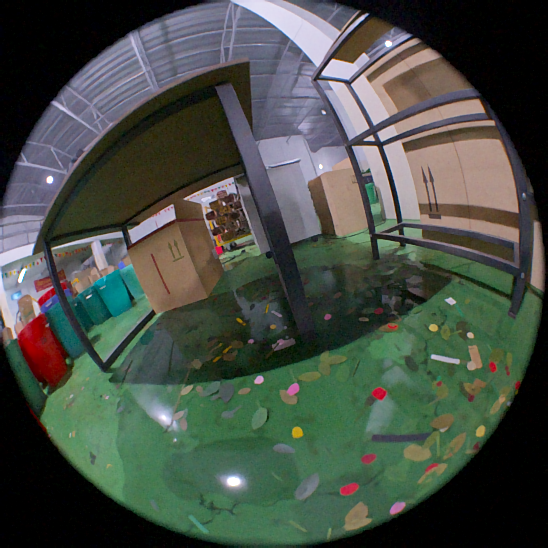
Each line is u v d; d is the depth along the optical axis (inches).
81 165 8.34
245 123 11.07
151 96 7.16
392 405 7.47
